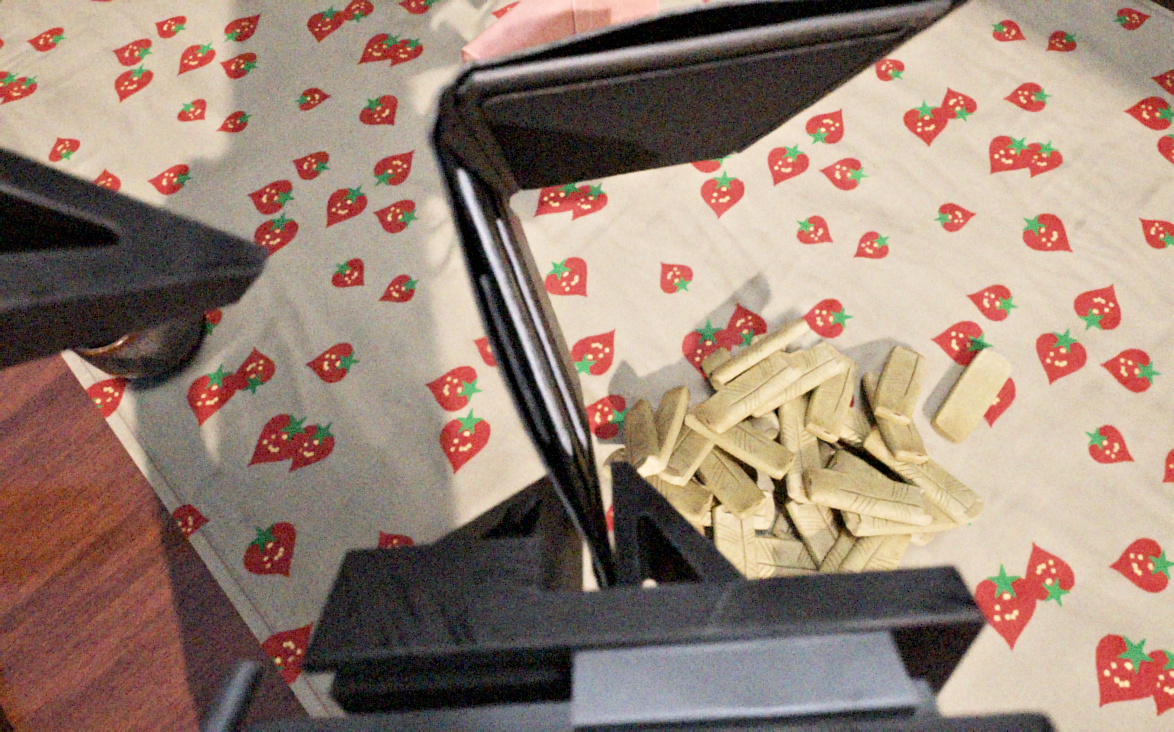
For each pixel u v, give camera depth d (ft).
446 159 0.283
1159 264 1.353
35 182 0.209
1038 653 1.088
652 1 1.558
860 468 1.135
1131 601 1.111
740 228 1.439
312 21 1.762
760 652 0.220
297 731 0.230
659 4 1.720
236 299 0.290
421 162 1.556
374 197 1.524
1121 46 1.584
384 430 1.300
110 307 0.233
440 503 1.237
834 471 1.083
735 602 0.229
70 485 1.293
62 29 1.801
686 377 1.310
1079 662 1.080
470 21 1.731
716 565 0.332
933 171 1.471
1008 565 1.143
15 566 1.236
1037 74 1.563
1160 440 1.214
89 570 1.226
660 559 0.381
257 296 1.436
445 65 1.674
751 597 0.230
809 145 1.517
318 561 1.207
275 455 1.291
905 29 0.311
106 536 1.250
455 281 1.424
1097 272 1.353
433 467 1.265
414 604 0.242
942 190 1.450
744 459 1.105
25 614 1.201
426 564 0.258
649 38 0.301
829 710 0.203
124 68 1.730
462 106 0.296
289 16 1.774
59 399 1.367
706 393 1.295
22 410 1.362
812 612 0.223
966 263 1.377
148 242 0.232
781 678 0.212
